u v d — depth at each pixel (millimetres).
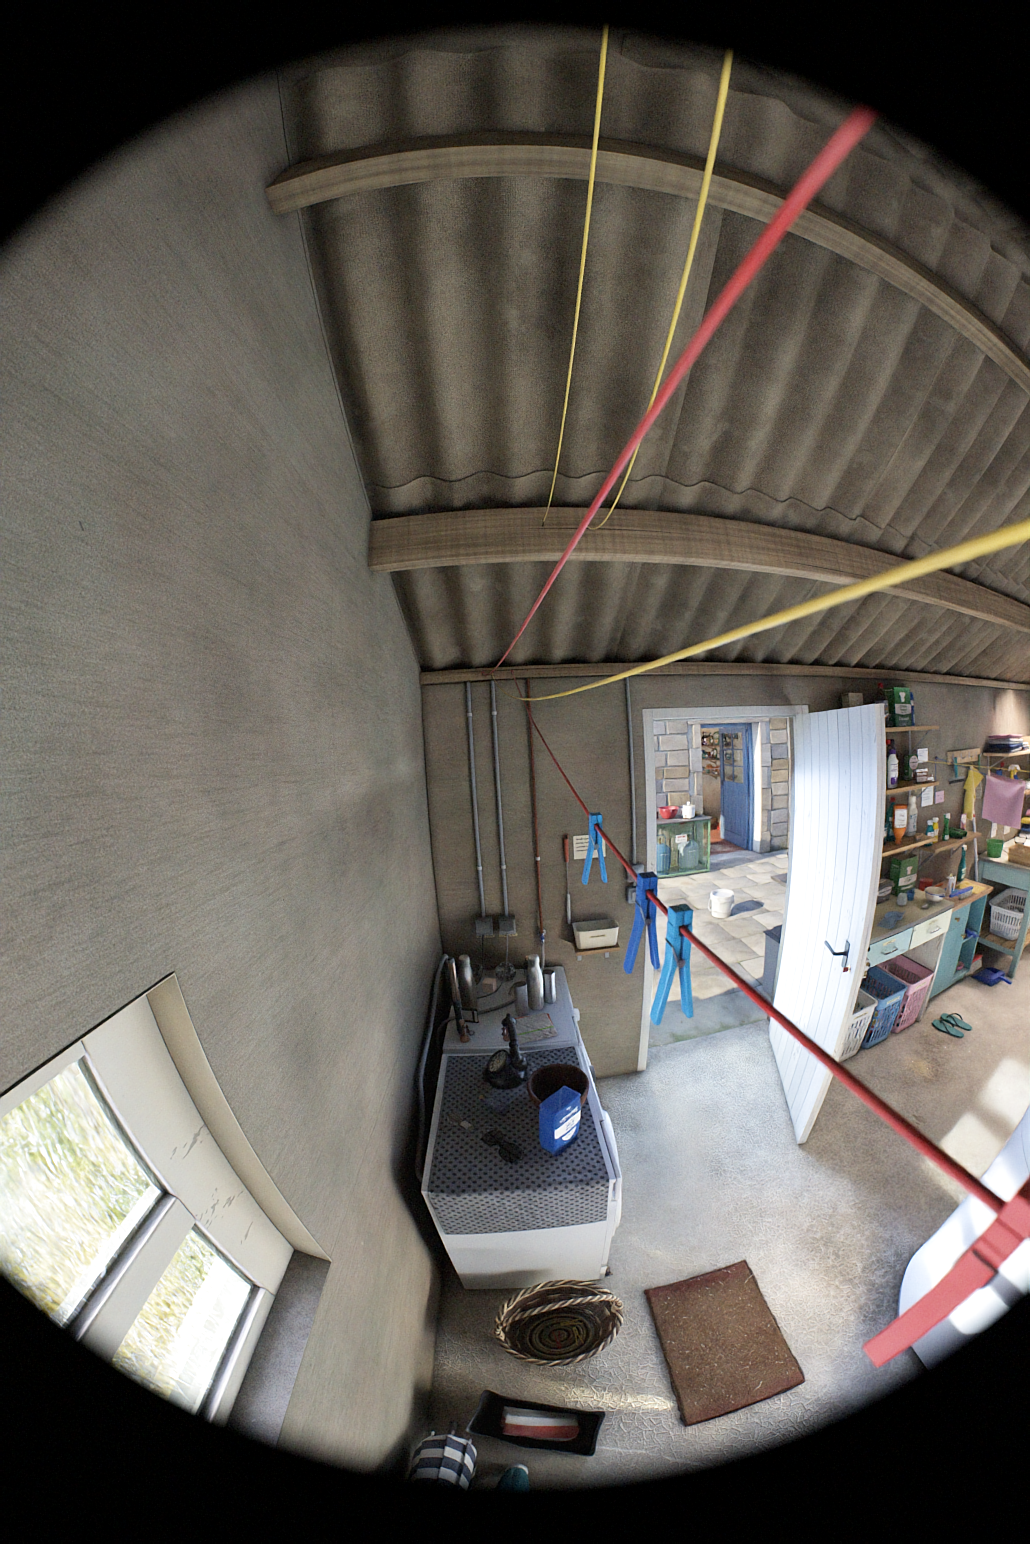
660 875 5364
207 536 402
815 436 837
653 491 1117
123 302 125
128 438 225
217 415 355
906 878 1848
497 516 1096
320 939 696
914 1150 794
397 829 1333
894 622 1613
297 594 680
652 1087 1801
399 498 1051
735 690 1901
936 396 573
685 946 200
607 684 1877
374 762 1142
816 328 547
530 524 1100
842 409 743
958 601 1173
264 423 471
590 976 1915
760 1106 1468
